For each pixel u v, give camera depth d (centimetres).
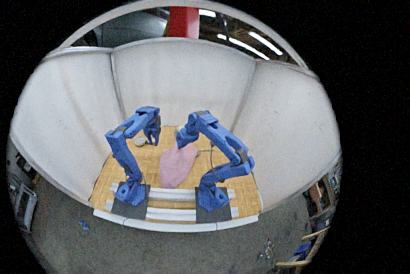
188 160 39.7
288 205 88.9
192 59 34.7
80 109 26.0
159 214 32.3
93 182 40.5
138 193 34.2
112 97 46.7
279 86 17.7
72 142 25.4
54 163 17.2
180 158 36.3
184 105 60.8
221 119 65.1
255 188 41.6
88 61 16.3
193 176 46.6
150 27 36.9
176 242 81.3
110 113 49.5
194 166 50.3
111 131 19.4
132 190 30.8
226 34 62.6
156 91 52.3
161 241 81.5
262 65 21.1
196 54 31.7
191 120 21.8
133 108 62.3
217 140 18.5
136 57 32.6
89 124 34.2
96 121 38.5
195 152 46.4
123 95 53.0
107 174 45.4
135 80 45.3
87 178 36.0
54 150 16.7
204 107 59.8
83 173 33.4
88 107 30.3
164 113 66.0
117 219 32.4
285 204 91.9
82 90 22.8
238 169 16.9
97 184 41.2
